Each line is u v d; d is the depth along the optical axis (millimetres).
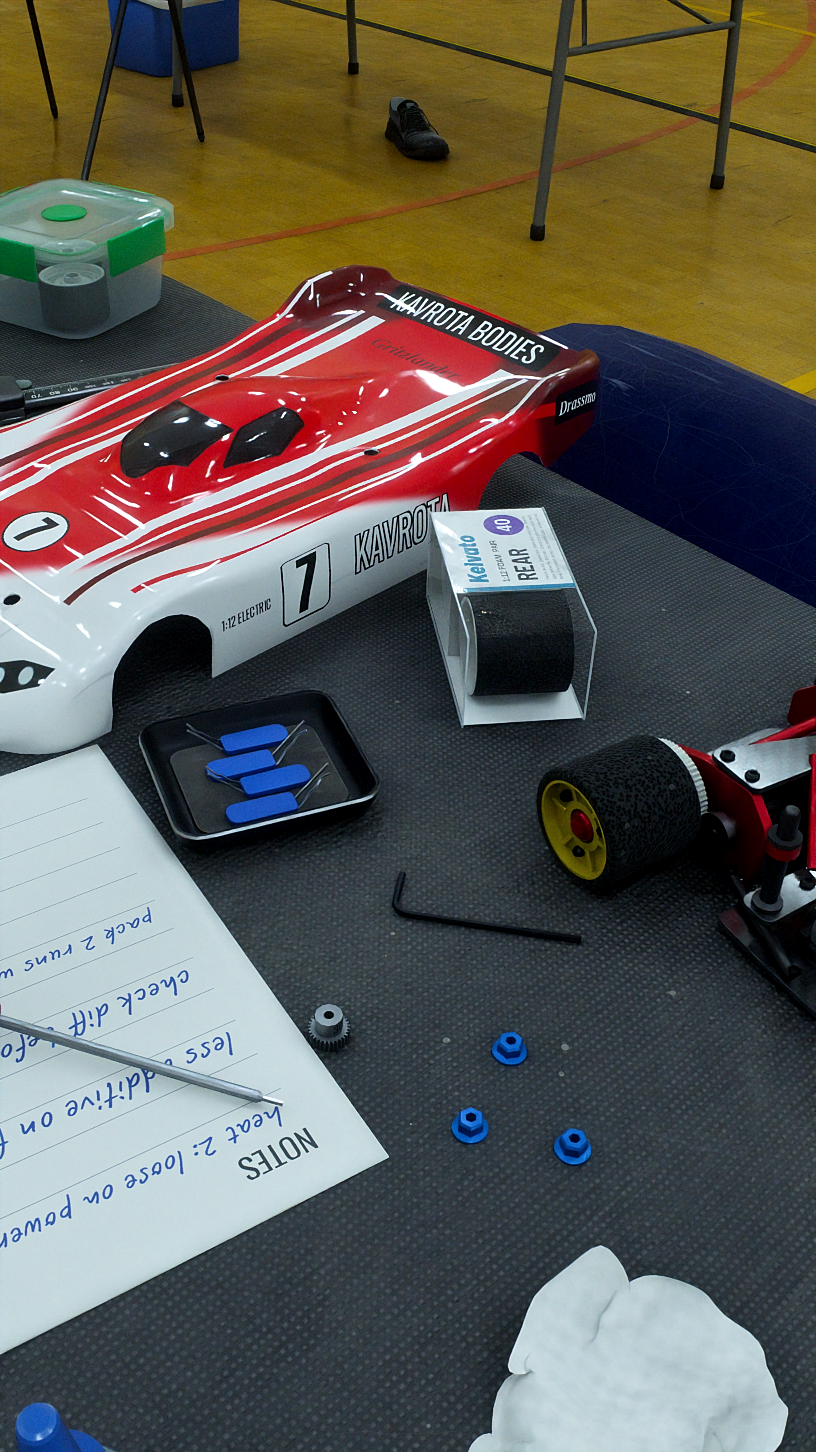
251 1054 410
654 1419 317
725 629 596
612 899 466
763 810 451
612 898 467
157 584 522
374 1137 389
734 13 3240
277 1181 377
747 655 581
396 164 3590
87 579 534
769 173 3647
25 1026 404
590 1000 431
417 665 568
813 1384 336
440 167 3580
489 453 616
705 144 3843
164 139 3717
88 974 433
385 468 599
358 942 448
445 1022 423
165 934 447
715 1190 379
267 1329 344
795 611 612
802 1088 407
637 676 567
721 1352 330
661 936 454
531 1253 362
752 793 451
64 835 482
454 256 3057
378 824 492
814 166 3717
